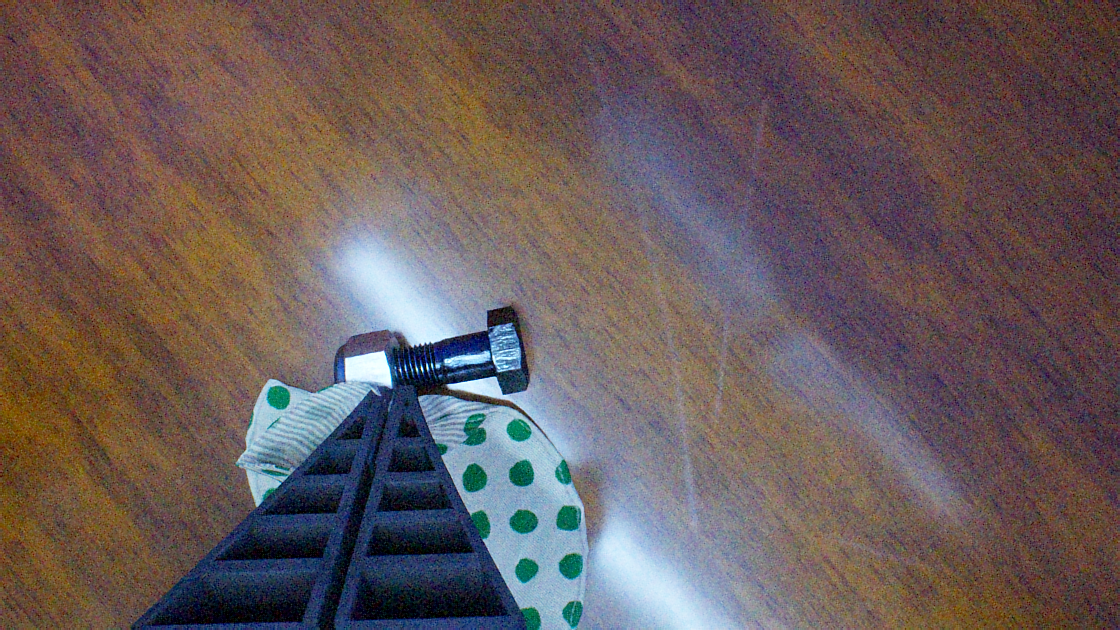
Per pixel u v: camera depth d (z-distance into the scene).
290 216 0.230
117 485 0.226
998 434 0.235
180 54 0.230
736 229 0.234
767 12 0.237
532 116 0.233
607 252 0.233
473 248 0.231
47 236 0.227
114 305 0.227
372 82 0.232
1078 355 0.237
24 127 0.228
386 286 0.230
